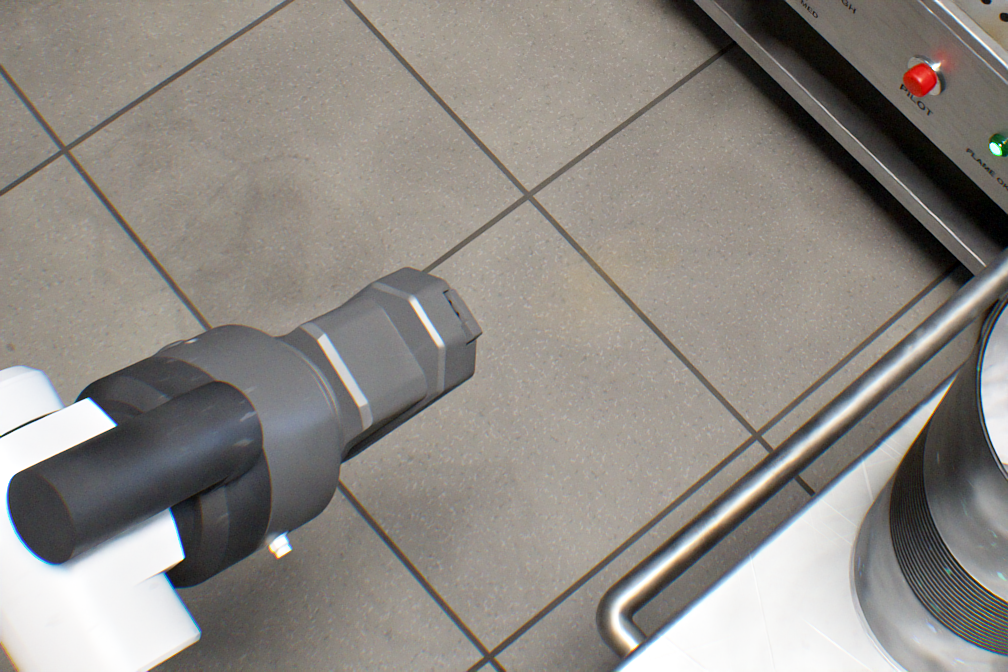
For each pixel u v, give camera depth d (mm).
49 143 1735
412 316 797
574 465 1633
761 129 1822
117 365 1633
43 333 1640
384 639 1536
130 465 642
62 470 625
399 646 1535
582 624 1561
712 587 728
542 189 1766
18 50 1782
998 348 647
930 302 1746
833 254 1762
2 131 1736
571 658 1545
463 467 1621
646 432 1655
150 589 663
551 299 1710
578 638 1554
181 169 1737
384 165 1761
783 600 727
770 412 1676
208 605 1534
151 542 673
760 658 714
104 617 646
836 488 753
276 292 1685
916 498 637
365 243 1719
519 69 1828
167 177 1731
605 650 1551
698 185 1784
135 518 643
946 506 605
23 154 1727
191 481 664
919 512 634
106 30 1803
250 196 1731
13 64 1773
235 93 1783
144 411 706
